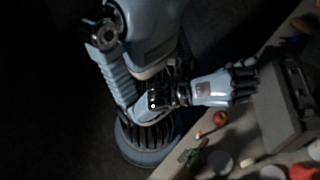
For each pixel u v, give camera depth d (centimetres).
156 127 149.5
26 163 197.1
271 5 270.5
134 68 104.3
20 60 239.3
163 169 105.6
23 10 232.2
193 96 68.9
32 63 237.8
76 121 212.3
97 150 201.6
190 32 254.2
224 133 112.4
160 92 71.2
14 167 195.7
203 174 104.7
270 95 102.1
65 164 196.7
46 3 157.5
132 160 181.2
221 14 264.8
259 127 113.7
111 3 81.7
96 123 211.6
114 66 86.7
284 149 104.3
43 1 159.4
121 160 198.1
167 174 104.7
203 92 67.0
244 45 247.2
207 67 235.9
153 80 115.2
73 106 218.4
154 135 158.6
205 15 264.2
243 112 116.9
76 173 193.8
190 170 105.0
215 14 264.8
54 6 162.7
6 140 205.1
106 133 207.7
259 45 247.2
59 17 170.7
